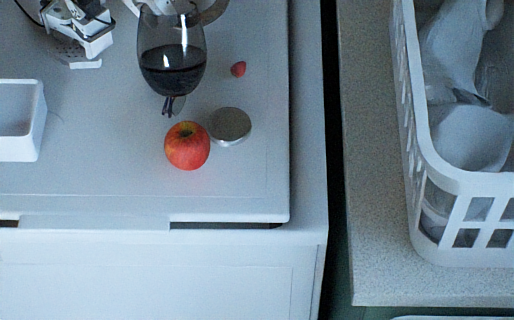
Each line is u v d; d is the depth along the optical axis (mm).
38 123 1334
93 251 1345
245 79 1442
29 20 1515
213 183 1322
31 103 1324
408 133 1278
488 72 1461
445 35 1442
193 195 1309
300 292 1451
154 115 1396
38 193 1309
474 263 1253
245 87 1432
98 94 1420
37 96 1322
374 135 1408
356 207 1328
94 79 1439
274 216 1292
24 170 1332
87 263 1376
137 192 1311
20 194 1308
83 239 1315
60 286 1437
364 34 1536
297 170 1364
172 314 1519
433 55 1419
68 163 1341
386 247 1288
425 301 1259
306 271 1391
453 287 1251
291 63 1501
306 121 1420
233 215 1292
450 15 1446
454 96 1380
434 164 1056
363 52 1511
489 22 1465
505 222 1147
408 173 1289
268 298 1467
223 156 1351
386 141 1401
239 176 1330
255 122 1390
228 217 1292
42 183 1319
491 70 1463
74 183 1320
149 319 1536
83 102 1410
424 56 1422
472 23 1439
